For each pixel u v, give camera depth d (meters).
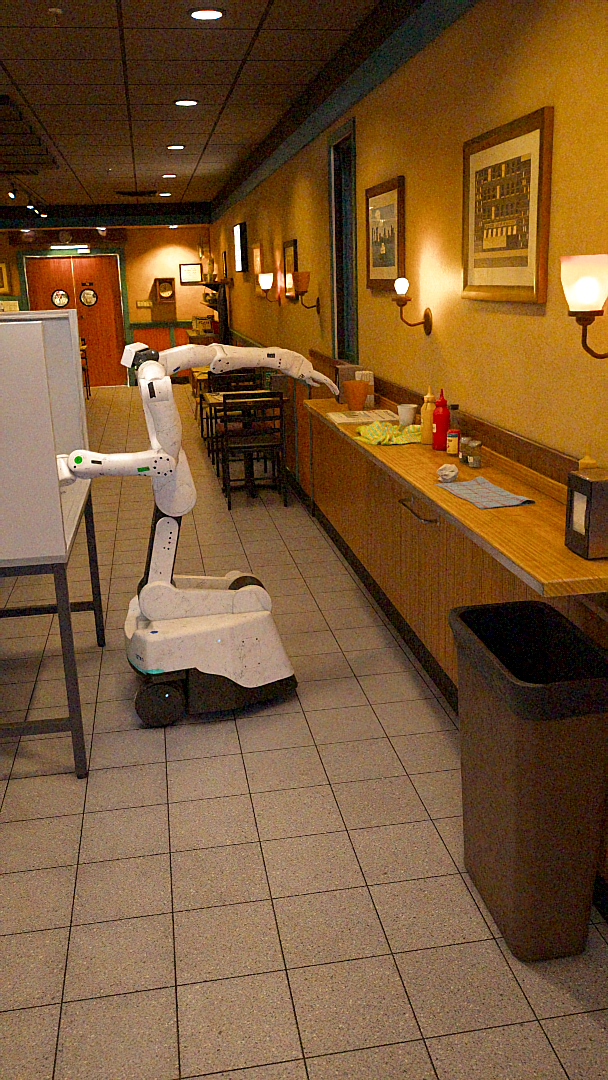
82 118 6.179
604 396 2.146
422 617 3.840
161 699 3.402
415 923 2.363
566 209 2.266
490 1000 2.107
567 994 2.117
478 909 2.408
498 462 2.774
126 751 3.274
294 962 2.243
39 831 2.813
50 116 6.067
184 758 3.214
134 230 13.994
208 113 6.144
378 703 3.578
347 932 2.339
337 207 5.018
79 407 3.931
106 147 7.550
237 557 5.501
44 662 4.066
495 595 2.962
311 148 5.481
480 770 2.325
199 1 3.655
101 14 3.790
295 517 6.368
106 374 14.546
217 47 4.393
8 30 3.983
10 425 2.740
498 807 2.216
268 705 3.590
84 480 3.945
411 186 3.535
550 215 2.357
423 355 3.546
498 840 2.245
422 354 3.558
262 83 5.245
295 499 6.880
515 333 2.639
